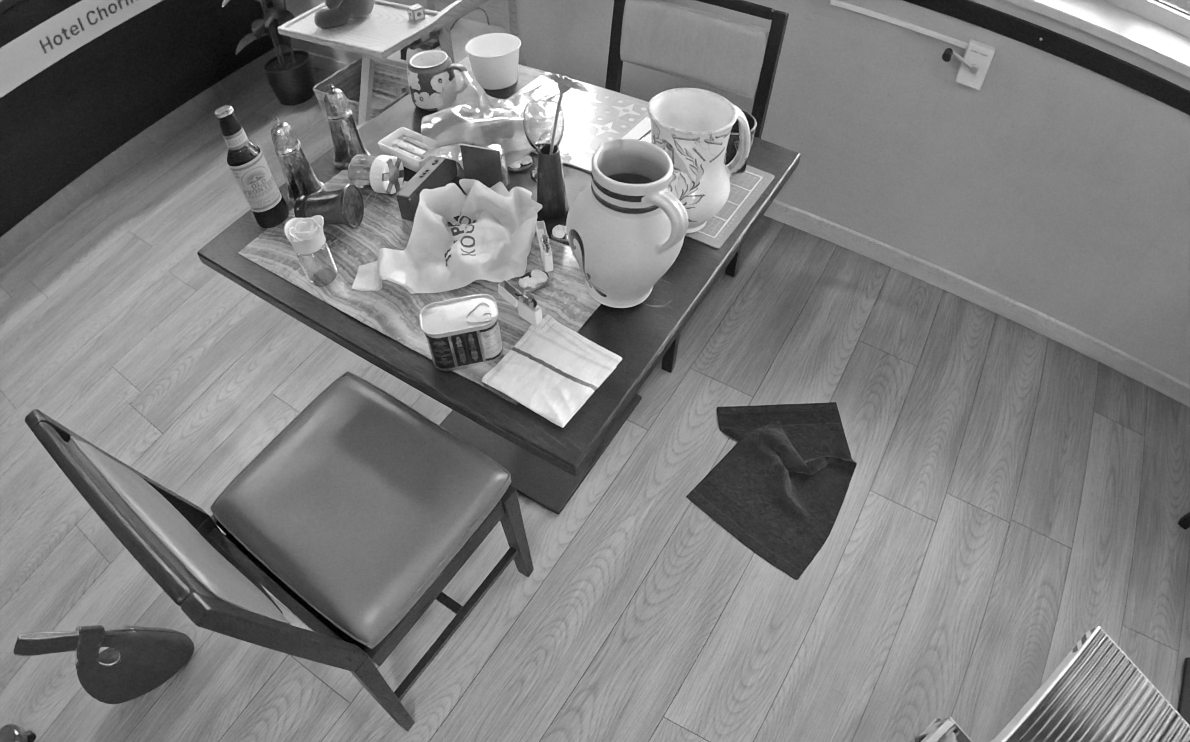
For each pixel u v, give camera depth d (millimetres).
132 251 2189
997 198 1779
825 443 1734
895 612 1459
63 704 1251
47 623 1366
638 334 980
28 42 1852
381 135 1293
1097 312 1824
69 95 2097
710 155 976
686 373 1874
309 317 997
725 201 1062
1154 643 1365
